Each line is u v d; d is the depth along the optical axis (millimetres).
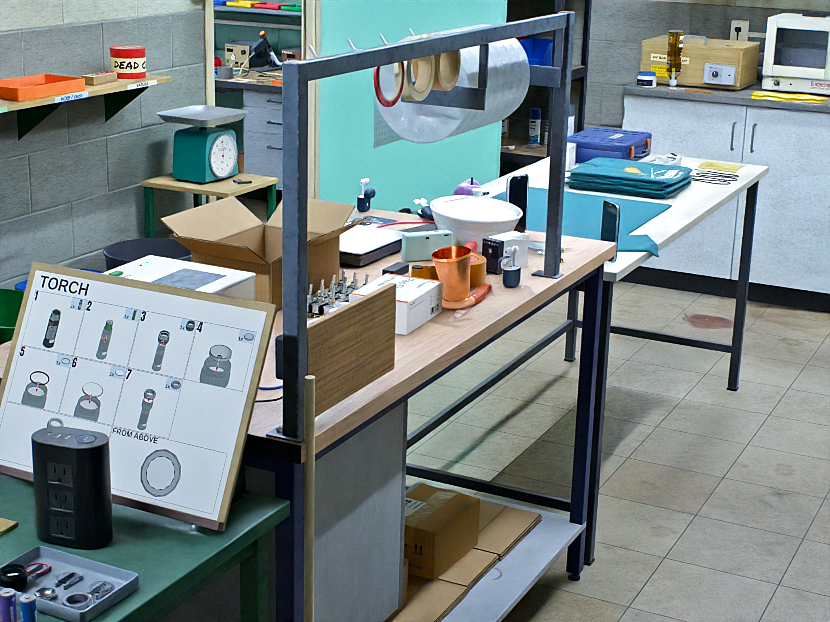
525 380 4972
